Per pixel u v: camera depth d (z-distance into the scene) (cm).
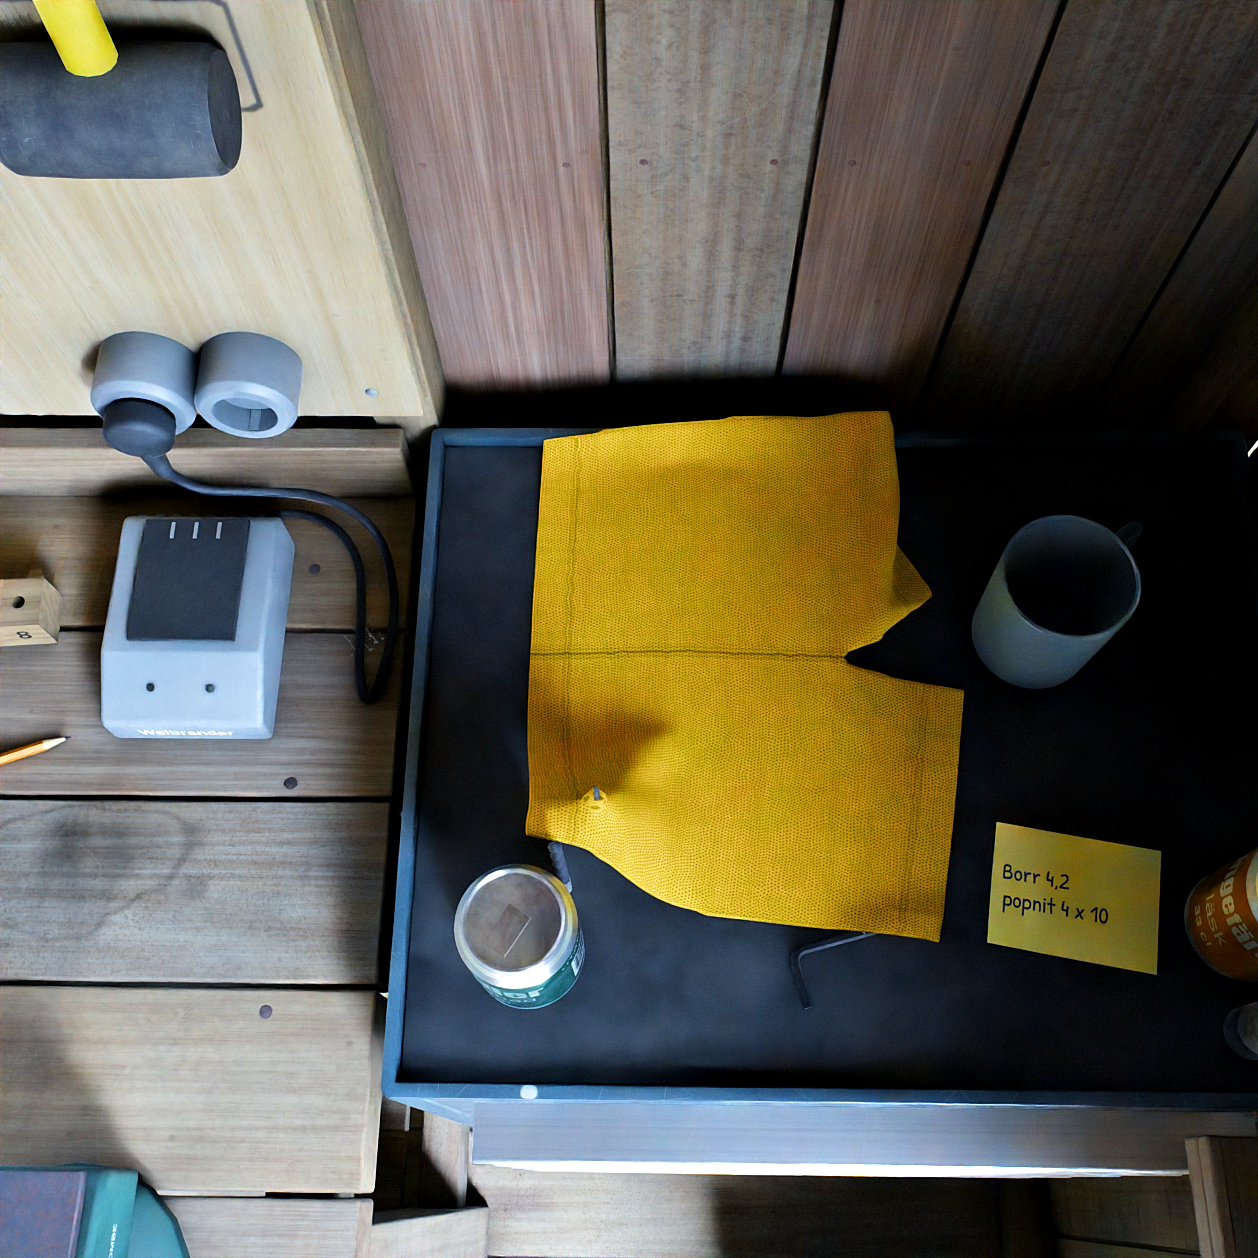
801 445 91.3
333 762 90.5
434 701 85.7
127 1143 81.5
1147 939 79.1
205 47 57.8
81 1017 84.4
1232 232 80.4
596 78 69.6
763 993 78.4
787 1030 77.6
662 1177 161.8
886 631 87.0
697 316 88.8
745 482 91.1
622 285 85.9
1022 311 87.7
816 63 68.7
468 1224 141.4
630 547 89.4
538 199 78.2
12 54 57.3
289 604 95.0
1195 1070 76.4
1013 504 90.4
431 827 82.5
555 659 86.4
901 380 95.4
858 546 87.5
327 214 70.6
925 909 79.4
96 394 80.3
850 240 81.4
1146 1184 125.5
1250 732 84.0
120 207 70.3
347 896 87.0
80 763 90.8
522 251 82.5
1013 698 85.1
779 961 79.1
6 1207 71.8
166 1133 81.6
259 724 88.6
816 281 85.1
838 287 85.6
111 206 70.3
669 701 85.2
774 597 87.8
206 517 92.5
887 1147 78.1
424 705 85.3
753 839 81.7
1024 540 81.0
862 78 69.5
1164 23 65.9
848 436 90.6
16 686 93.0
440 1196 142.9
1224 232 80.4
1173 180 76.1
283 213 70.6
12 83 56.9
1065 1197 149.5
